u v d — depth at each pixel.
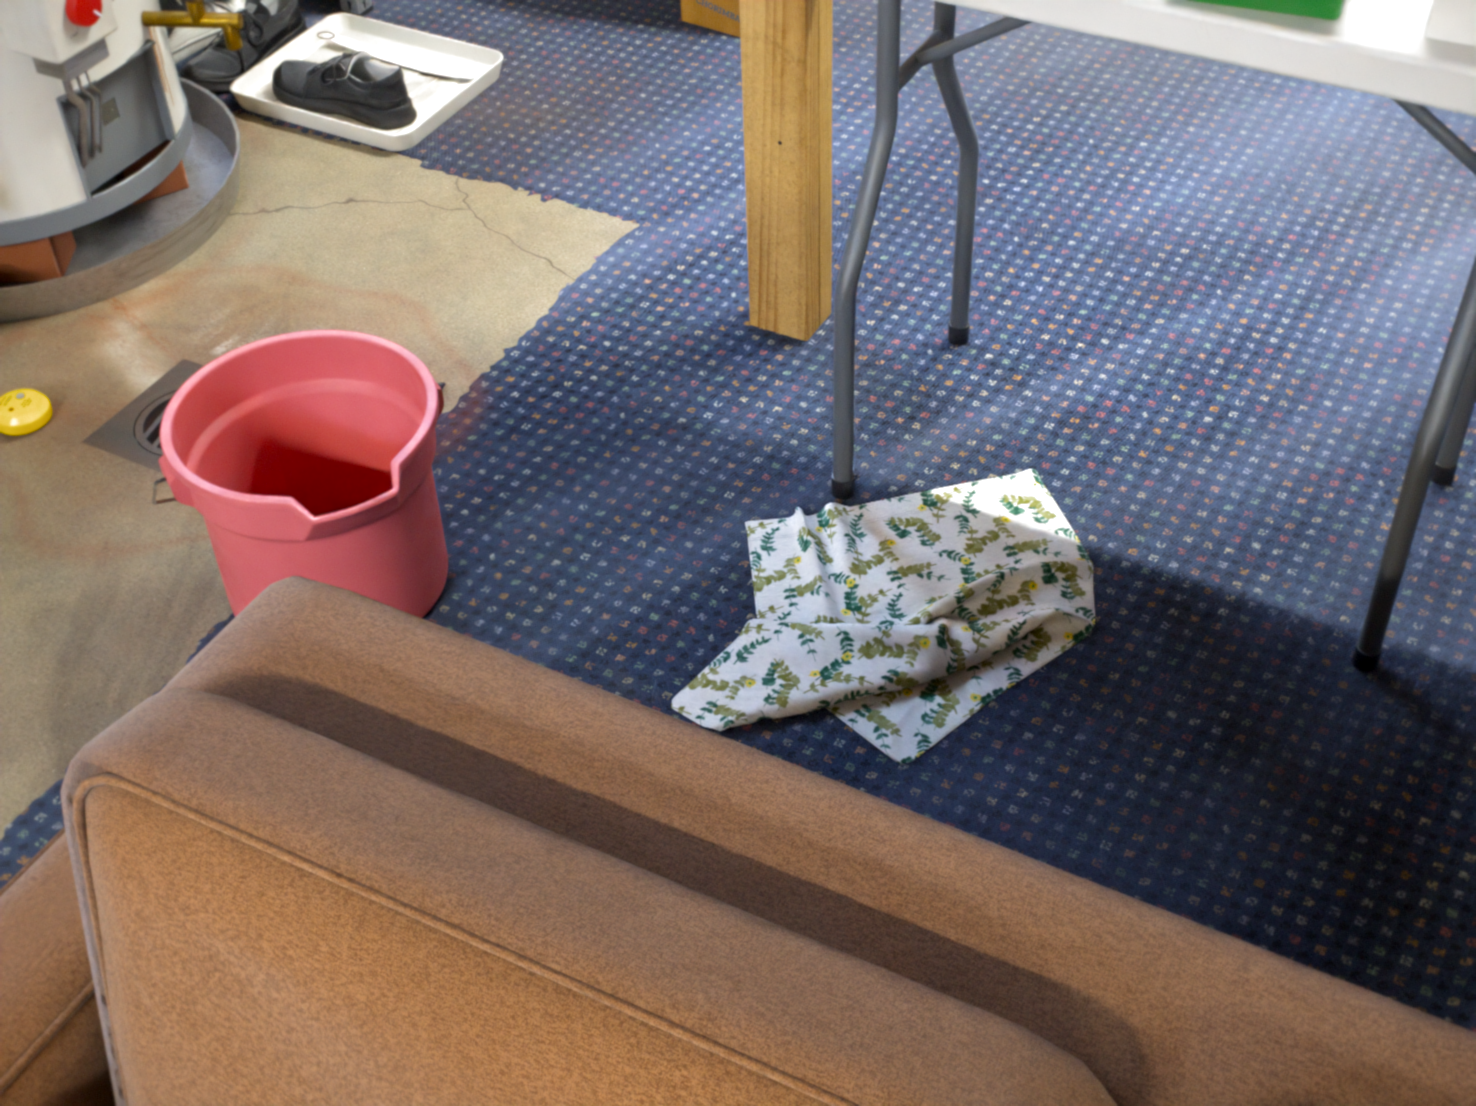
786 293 2.491
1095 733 1.997
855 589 2.163
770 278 2.488
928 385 2.447
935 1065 0.806
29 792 1.994
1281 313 2.536
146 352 2.568
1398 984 1.756
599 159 2.890
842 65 3.079
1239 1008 0.873
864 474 2.321
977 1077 0.802
